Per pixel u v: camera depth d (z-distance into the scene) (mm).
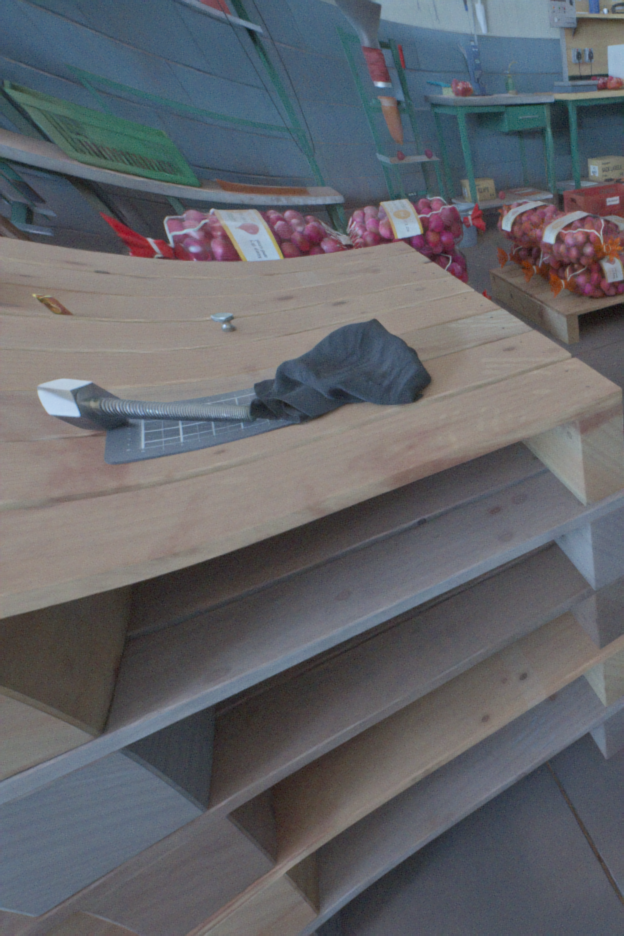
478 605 795
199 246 1835
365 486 525
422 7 4508
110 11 3954
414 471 549
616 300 2769
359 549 686
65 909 569
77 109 3638
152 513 497
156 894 611
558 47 5128
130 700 529
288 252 1884
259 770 619
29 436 596
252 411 613
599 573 791
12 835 517
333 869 809
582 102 4680
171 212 4234
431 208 2221
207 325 872
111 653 555
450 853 948
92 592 448
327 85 4361
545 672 877
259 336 841
